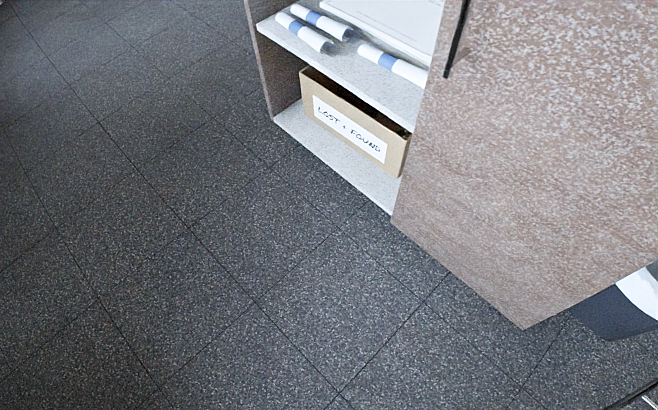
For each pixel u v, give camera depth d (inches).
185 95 51.84
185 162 45.90
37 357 34.14
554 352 33.95
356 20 32.32
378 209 42.10
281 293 37.43
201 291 37.65
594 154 16.22
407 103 27.72
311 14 32.05
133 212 42.43
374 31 31.59
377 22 32.13
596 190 17.34
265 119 49.22
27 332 35.39
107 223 41.76
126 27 61.12
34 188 44.50
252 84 52.64
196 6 63.35
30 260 39.50
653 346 33.63
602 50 13.08
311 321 36.00
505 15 15.15
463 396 32.36
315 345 34.88
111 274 38.65
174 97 51.71
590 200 17.98
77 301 37.13
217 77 53.57
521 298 28.43
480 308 36.32
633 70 12.64
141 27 60.86
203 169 45.30
